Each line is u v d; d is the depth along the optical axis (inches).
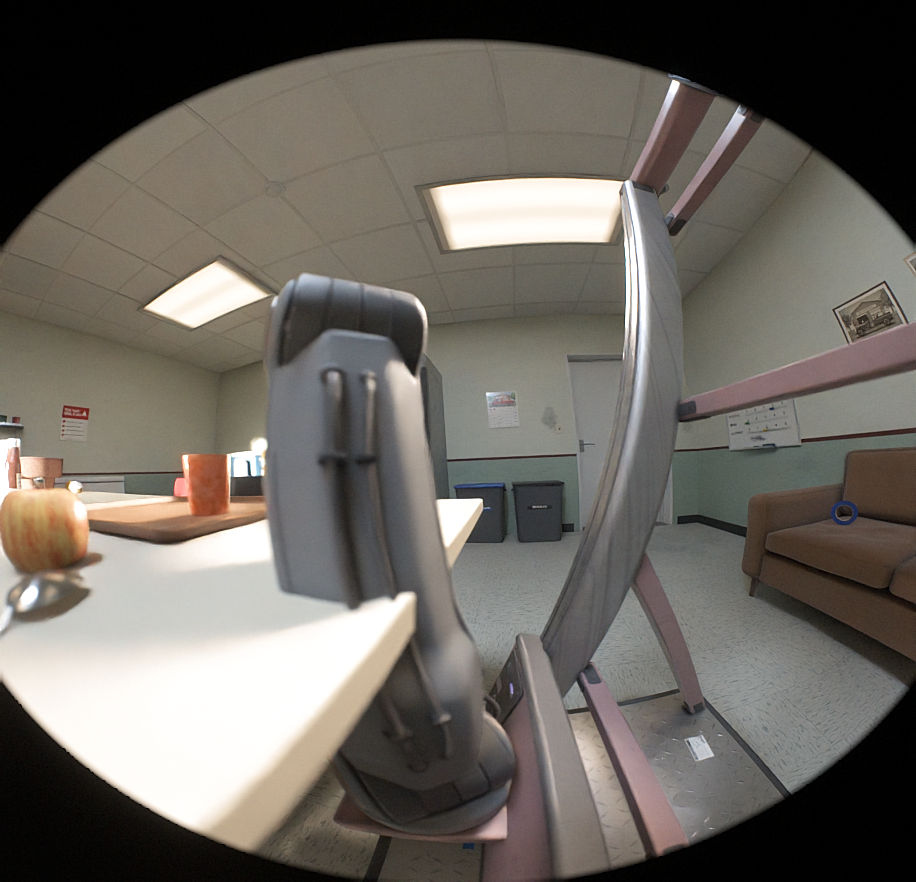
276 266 57.90
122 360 72.07
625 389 12.29
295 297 4.81
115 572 3.82
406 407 6.06
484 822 2.85
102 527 6.69
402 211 44.72
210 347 97.97
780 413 48.41
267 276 61.28
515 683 10.16
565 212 44.05
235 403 126.16
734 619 28.06
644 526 11.11
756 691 12.97
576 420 98.59
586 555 11.76
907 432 14.24
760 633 22.44
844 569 14.79
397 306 6.11
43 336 32.51
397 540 4.91
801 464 43.39
